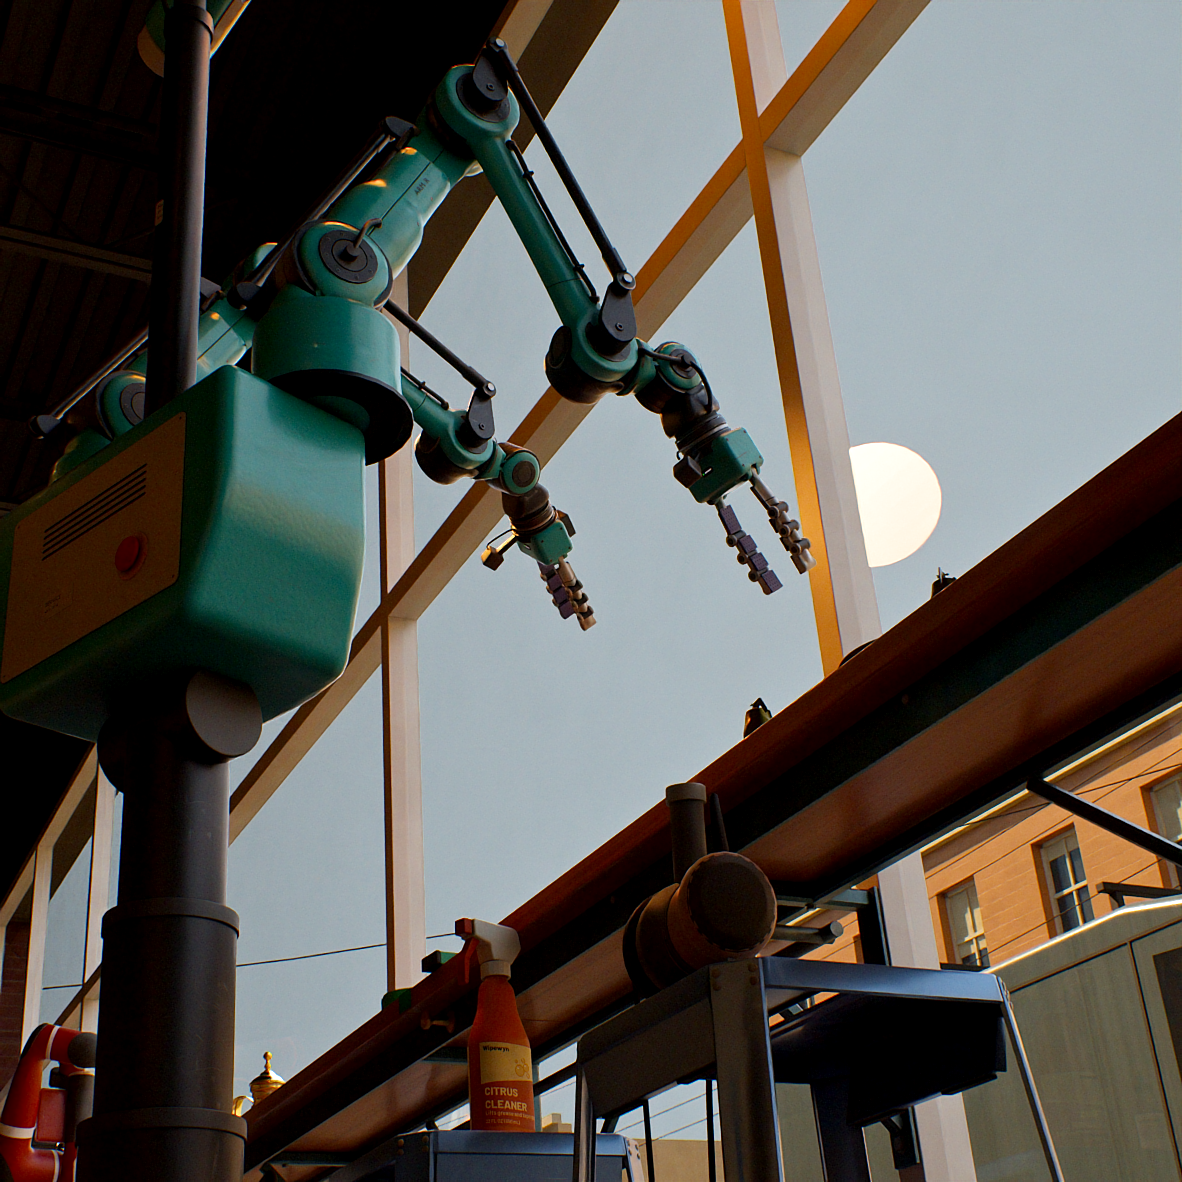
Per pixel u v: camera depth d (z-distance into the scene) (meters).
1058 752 1.758
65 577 1.658
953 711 1.558
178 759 1.579
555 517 2.451
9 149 5.356
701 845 1.599
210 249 5.776
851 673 1.633
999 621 1.518
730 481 1.935
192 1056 1.451
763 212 2.697
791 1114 8.874
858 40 2.549
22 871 8.675
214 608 1.525
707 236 2.922
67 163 5.427
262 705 1.682
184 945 1.490
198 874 1.537
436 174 1.888
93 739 1.727
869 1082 1.677
